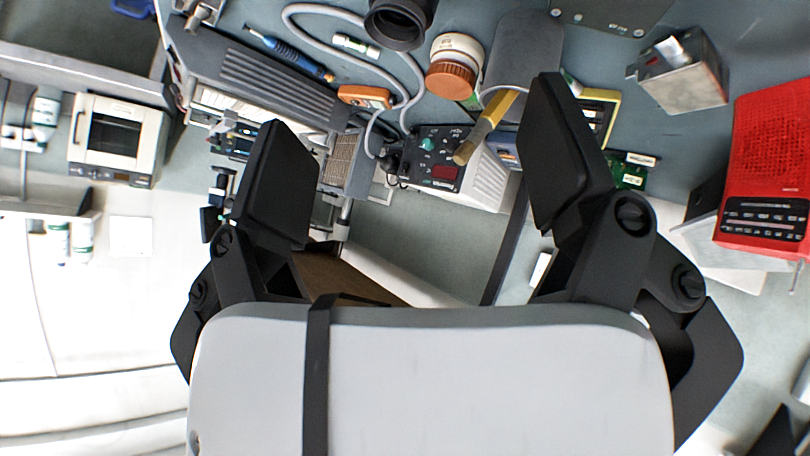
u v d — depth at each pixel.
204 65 0.216
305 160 0.086
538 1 0.110
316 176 0.094
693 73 0.077
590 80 0.160
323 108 0.355
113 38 0.517
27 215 0.400
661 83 0.098
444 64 0.174
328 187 0.567
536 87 0.053
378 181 0.862
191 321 0.062
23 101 0.344
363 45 0.212
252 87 0.267
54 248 0.505
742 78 0.070
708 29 0.063
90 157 0.471
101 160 0.498
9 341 0.413
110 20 0.479
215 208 0.704
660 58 0.092
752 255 0.111
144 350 0.931
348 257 1.005
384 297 0.659
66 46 0.401
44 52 0.208
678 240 0.298
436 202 0.721
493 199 0.468
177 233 0.965
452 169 0.371
